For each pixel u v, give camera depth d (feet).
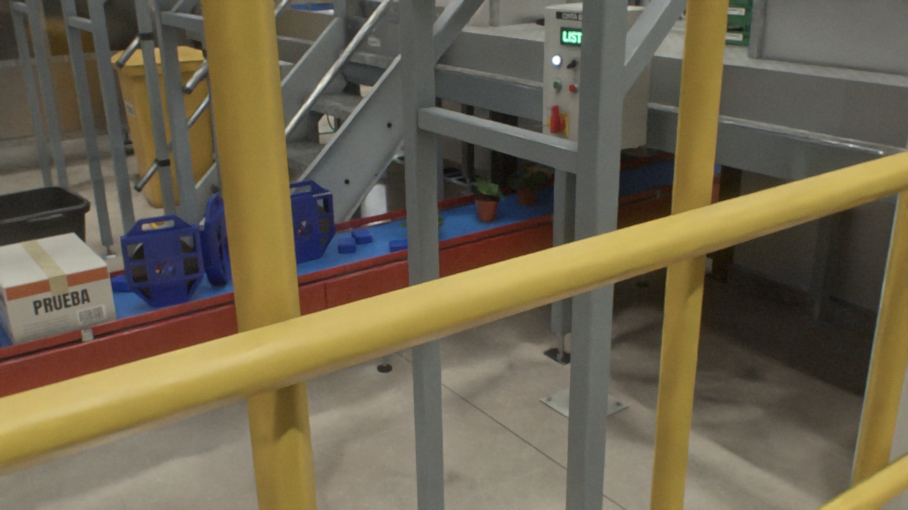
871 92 6.942
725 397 10.018
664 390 0.327
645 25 4.374
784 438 9.186
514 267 0.240
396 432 9.429
